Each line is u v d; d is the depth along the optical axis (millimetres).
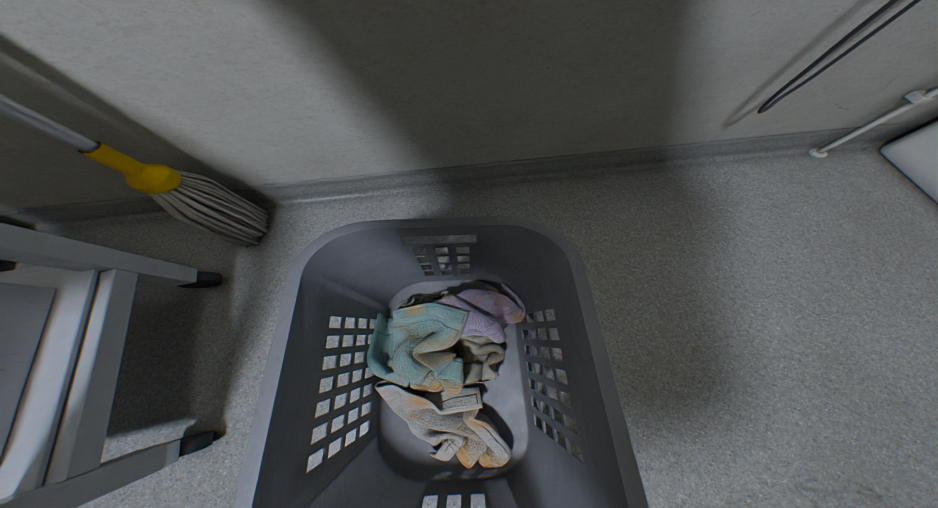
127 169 441
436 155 636
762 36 441
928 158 709
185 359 574
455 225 405
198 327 602
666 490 472
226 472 491
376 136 555
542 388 541
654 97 541
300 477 330
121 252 462
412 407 471
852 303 605
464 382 509
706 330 584
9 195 598
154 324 606
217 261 670
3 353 354
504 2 353
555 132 607
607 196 737
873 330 580
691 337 579
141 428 522
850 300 608
